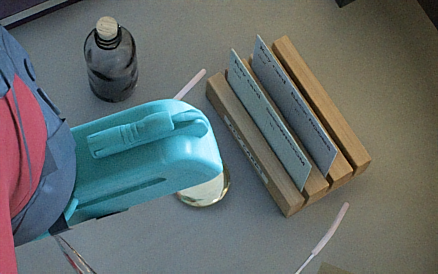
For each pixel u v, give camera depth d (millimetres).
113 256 785
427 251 780
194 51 833
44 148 453
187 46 835
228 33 837
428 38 832
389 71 824
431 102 815
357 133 809
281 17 840
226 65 829
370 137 808
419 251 780
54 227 537
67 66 832
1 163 384
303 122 752
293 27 837
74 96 824
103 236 790
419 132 808
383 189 795
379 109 814
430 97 816
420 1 634
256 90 739
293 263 780
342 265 778
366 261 779
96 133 518
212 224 790
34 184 451
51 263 785
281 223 789
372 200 793
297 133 778
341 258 780
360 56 828
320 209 792
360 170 783
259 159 774
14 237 484
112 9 846
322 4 843
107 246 787
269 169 771
